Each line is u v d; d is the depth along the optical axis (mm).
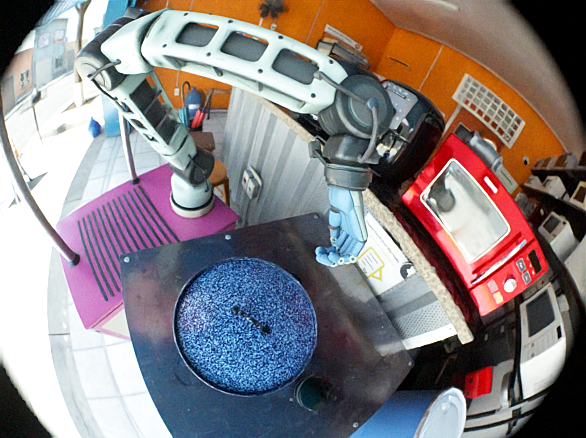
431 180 420
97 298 369
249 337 265
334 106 176
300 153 784
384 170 547
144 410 467
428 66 2390
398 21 2145
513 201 221
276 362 253
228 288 312
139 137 1859
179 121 412
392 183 625
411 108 398
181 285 408
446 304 348
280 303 324
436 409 285
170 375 264
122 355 628
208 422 219
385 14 2103
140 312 325
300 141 765
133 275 371
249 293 317
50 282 580
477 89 1711
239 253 522
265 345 264
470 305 344
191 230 657
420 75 2651
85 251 428
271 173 1014
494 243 281
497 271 272
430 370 789
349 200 223
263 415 264
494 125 2177
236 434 215
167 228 623
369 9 1985
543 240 454
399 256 502
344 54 2905
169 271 418
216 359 230
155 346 293
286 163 942
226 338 254
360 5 1890
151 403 520
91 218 509
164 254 440
